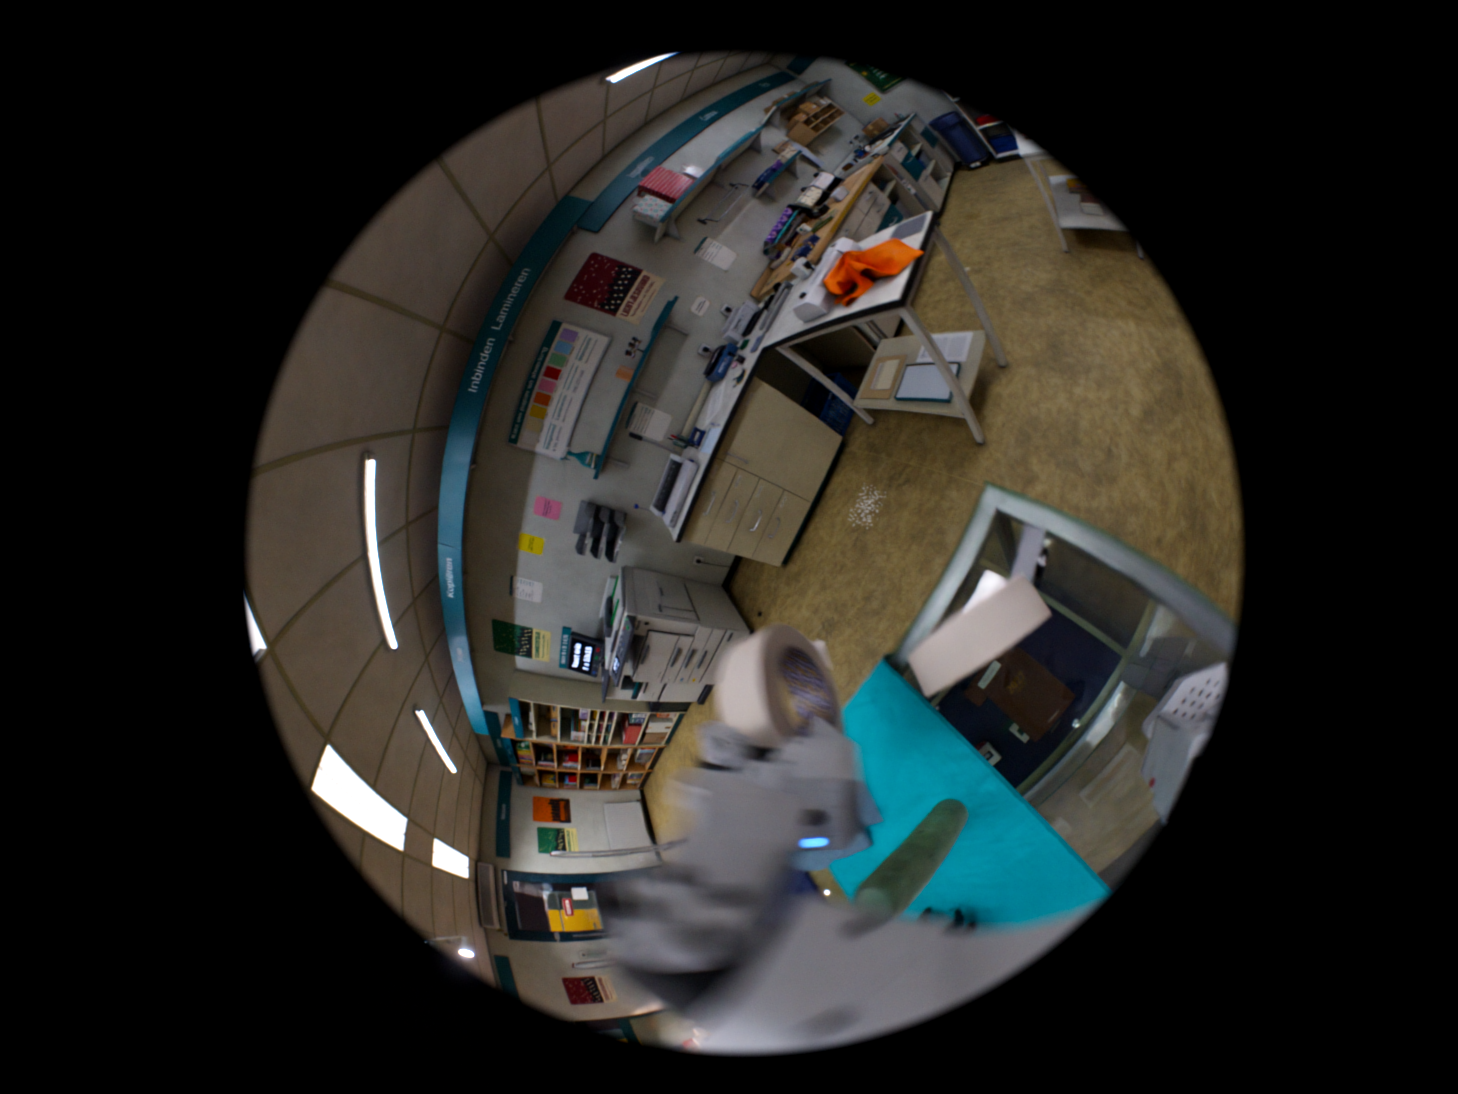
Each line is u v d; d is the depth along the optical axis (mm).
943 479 1124
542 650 2113
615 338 1388
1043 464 696
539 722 2293
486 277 653
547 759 2406
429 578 1261
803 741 104
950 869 112
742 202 1082
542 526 1725
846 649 1396
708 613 1989
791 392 2048
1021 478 785
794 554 1961
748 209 1132
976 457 980
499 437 1332
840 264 611
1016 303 682
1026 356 710
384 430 518
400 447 681
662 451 1882
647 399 1673
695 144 614
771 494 1645
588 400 1511
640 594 1802
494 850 1287
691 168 716
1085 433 512
